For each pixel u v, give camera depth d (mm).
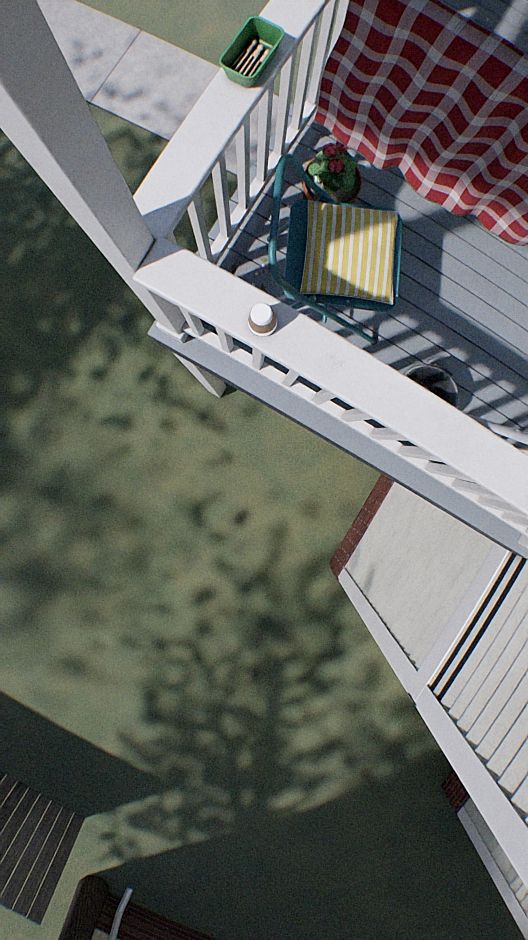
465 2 2231
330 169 1928
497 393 2353
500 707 2020
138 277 1290
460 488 2123
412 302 2313
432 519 3788
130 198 1017
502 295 2327
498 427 1306
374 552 4591
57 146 690
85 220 999
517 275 2326
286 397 2318
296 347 1316
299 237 1832
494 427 1331
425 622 3043
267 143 1810
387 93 616
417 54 531
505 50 475
